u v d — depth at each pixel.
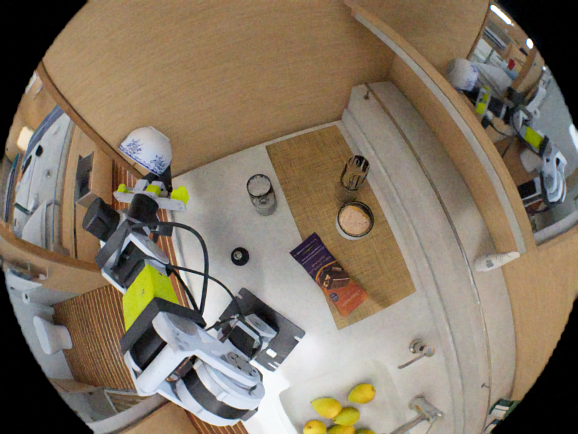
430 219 0.445
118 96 0.326
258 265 0.554
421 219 0.480
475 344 0.345
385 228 0.572
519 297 0.332
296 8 0.309
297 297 0.530
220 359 0.181
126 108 0.363
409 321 0.500
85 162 1.419
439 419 0.290
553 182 0.104
